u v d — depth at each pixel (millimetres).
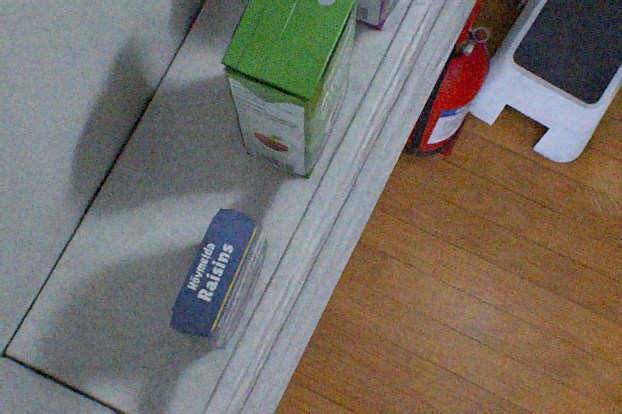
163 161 414
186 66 425
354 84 424
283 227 408
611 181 1922
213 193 411
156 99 421
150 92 420
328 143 417
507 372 1830
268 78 300
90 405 372
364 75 425
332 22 305
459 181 1920
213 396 345
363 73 425
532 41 1756
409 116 833
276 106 318
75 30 315
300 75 300
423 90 839
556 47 1754
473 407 1814
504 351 1839
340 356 1834
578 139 1832
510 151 1938
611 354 1840
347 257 1025
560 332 1849
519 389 1823
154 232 407
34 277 389
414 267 1877
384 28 430
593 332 1850
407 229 1895
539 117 1821
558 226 1899
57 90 323
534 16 1769
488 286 1869
